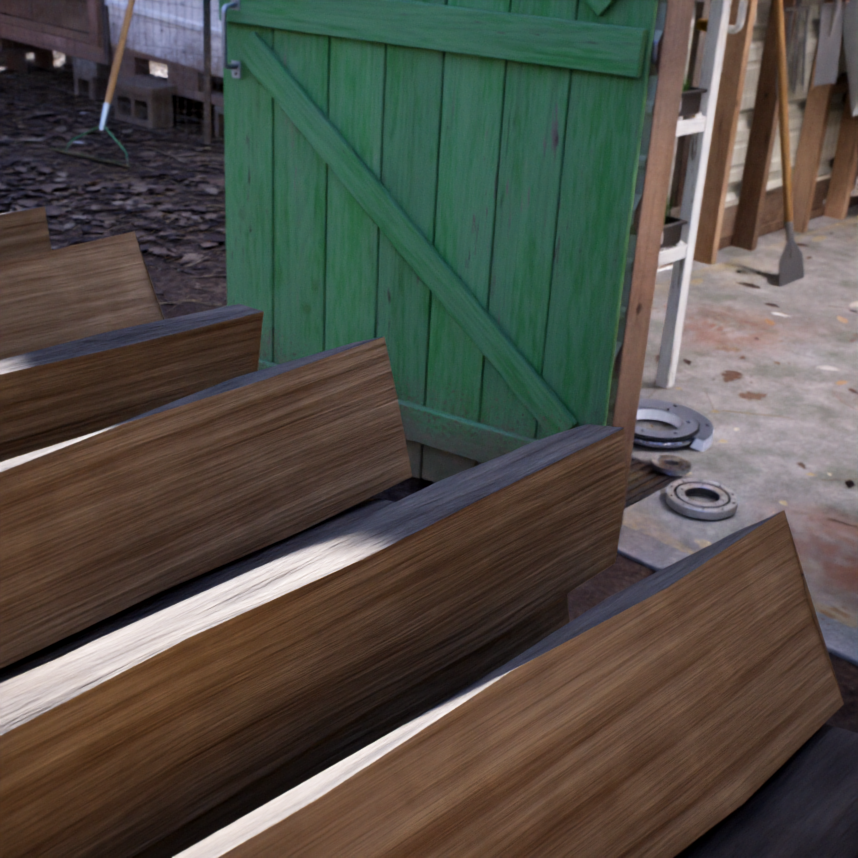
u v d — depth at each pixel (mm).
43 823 453
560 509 661
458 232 2599
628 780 501
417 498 633
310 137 2693
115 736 472
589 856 481
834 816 543
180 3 6178
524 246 2529
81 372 759
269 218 2851
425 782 437
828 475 3089
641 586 561
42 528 613
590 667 500
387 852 421
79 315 927
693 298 4297
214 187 5317
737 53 4363
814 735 599
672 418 3293
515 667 485
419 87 2533
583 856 479
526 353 2611
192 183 5362
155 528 662
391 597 573
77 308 927
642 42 2245
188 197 5142
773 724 569
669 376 3529
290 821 400
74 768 460
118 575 646
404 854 425
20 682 477
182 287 4133
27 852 451
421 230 2646
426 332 2727
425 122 2553
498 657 660
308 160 2739
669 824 511
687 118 3177
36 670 490
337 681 561
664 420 3312
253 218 2875
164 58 6395
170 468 669
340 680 562
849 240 5089
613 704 504
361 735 595
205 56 5896
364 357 775
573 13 2311
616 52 2273
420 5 2449
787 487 3017
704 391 3540
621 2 2257
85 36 6804
